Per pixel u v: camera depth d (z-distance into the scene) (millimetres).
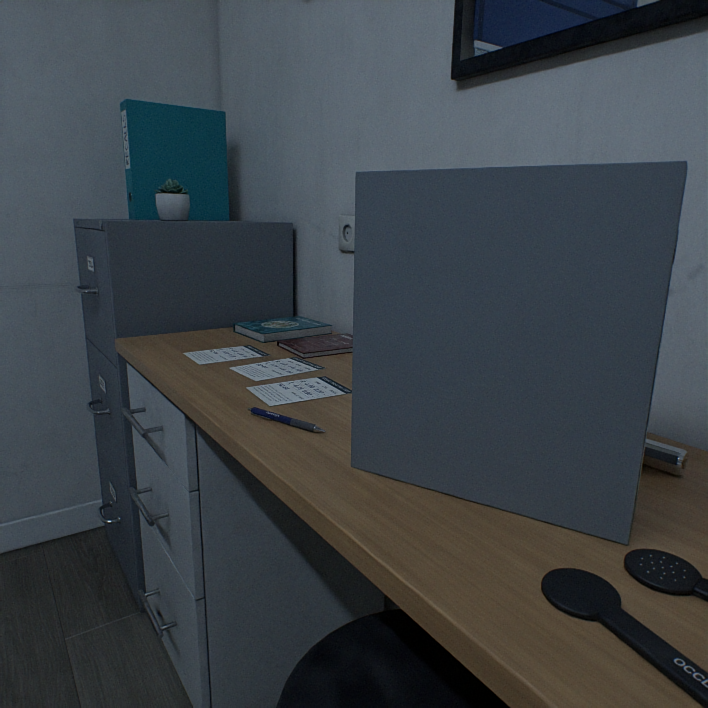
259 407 820
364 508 540
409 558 461
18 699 1213
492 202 485
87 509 1849
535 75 847
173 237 1324
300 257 1518
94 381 1643
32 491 1755
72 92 1592
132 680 1268
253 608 1111
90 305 1537
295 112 1445
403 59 1084
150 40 1677
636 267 437
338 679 587
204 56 1773
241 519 1051
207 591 1042
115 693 1232
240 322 1357
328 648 629
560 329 477
